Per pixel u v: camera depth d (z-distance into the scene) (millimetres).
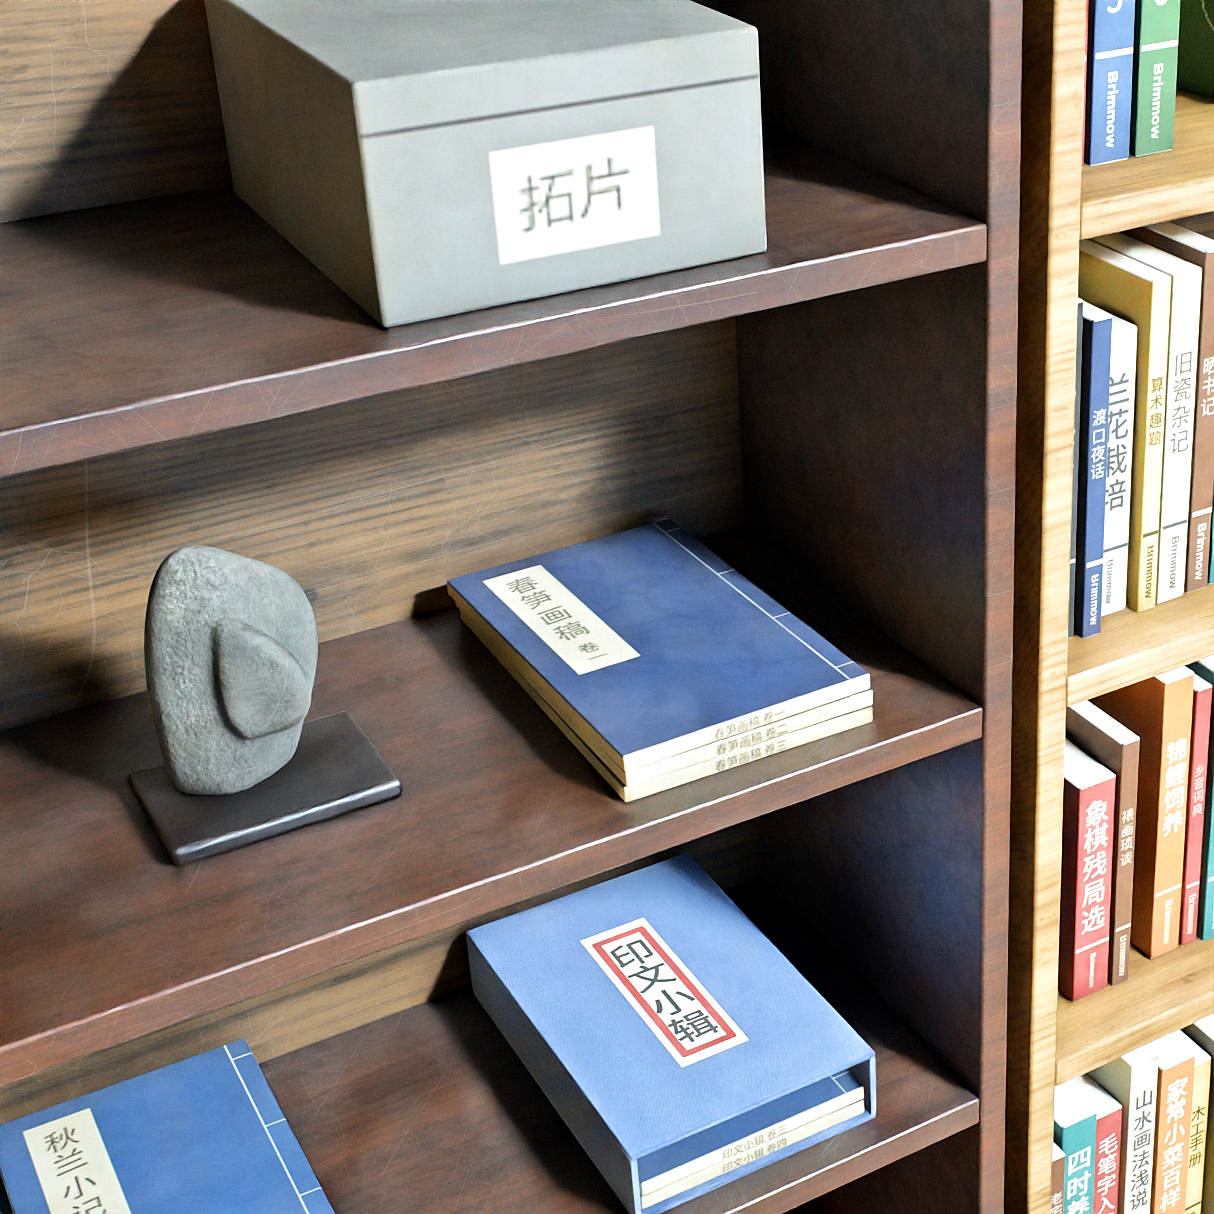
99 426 923
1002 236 1159
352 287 1036
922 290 1228
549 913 1522
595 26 1055
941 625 1309
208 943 1082
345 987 1479
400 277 1002
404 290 1006
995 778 1317
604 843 1166
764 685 1249
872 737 1259
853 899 1521
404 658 1346
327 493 1330
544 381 1386
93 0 1145
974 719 1288
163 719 1156
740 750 1227
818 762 1234
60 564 1252
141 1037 1403
